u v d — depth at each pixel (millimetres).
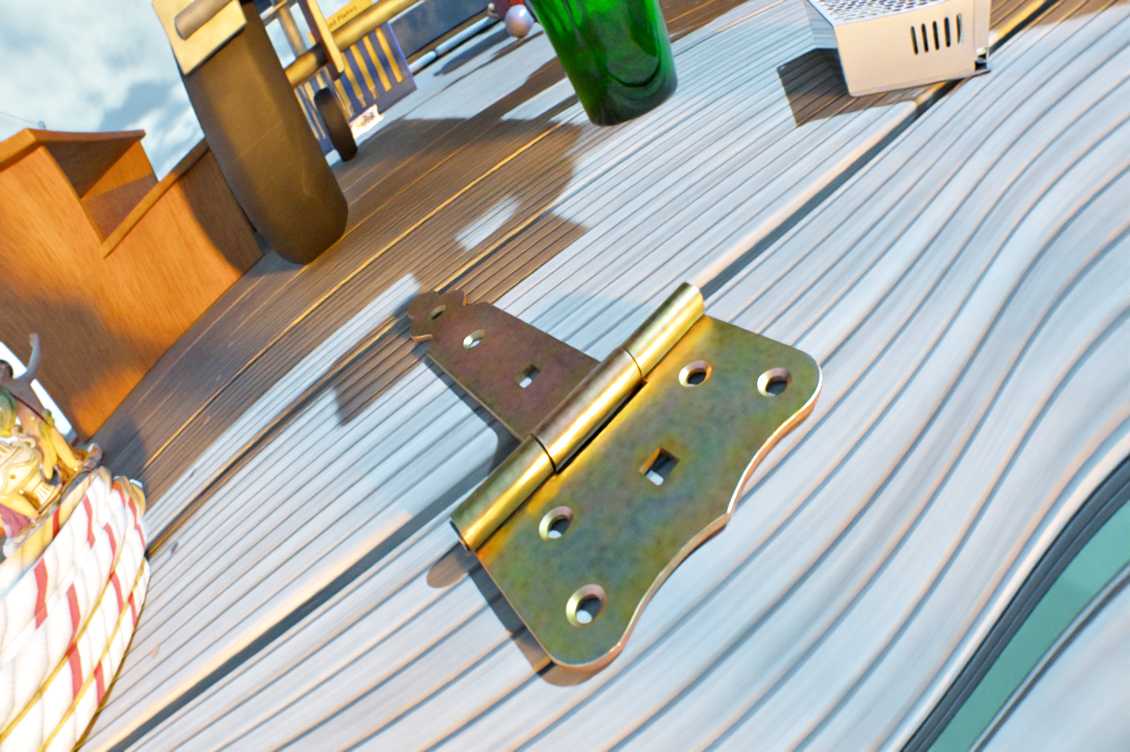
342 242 462
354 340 281
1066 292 95
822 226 163
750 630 92
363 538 162
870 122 194
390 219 428
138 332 632
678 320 150
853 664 77
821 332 133
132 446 416
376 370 240
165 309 643
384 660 126
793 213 180
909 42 193
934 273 124
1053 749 52
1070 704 54
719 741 80
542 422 141
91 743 147
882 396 110
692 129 268
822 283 145
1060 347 87
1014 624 75
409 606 135
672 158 252
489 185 360
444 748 102
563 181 298
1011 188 127
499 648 115
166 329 651
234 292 623
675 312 150
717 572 104
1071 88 146
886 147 178
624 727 90
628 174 261
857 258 145
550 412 144
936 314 115
